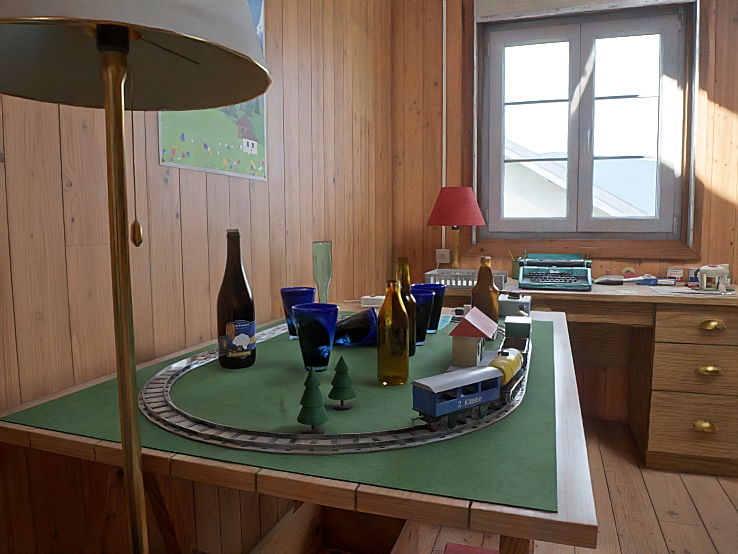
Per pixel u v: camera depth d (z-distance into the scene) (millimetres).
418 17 2899
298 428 795
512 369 868
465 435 765
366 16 2553
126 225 650
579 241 2731
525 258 2843
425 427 781
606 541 1693
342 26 2266
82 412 858
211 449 718
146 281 1201
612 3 2505
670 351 2089
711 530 1732
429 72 2910
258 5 1613
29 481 925
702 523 1776
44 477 955
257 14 1610
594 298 2142
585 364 2758
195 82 802
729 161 2490
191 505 1374
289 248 1865
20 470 908
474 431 777
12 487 893
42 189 940
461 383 758
